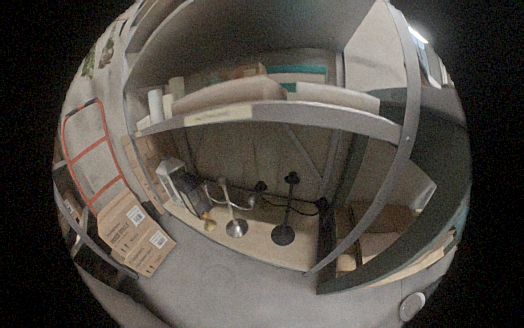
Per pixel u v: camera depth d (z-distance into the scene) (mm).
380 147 452
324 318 212
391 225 350
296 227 635
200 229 622
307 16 124
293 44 325
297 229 622
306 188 772
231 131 749
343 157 579
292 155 692
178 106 241
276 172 792
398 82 217
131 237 306
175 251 559
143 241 368
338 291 216
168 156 640
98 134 248
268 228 643
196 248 614
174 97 318
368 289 255
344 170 548
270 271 513
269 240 575
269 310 310
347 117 115
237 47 353
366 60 259
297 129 604
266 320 258
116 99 315
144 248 361
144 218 415
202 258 559
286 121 148
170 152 942
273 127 645
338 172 634
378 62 227
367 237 355
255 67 331
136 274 272
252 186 936
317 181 717
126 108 353
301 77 286
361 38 189
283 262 461
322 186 697
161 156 851
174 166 659
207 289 390
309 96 160
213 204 813
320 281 416
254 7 105
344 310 211
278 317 270
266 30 229
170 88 355
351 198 679
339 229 491
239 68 346
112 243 175
